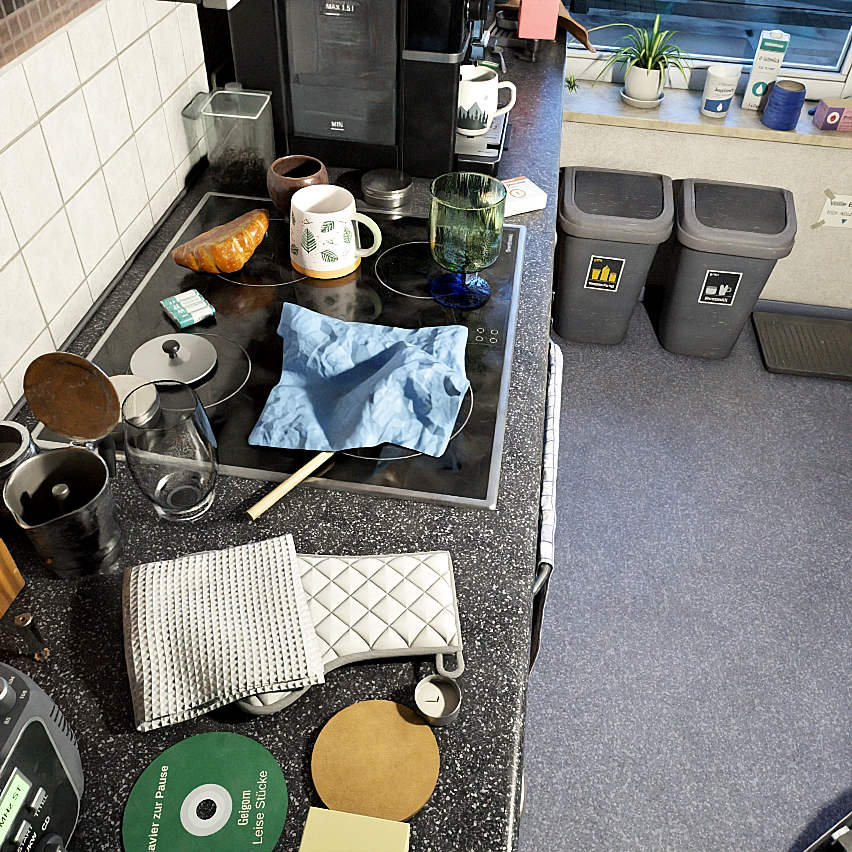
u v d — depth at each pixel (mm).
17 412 899
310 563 737
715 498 2131
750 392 2451
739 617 1865
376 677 685
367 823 528
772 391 2458
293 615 687
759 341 2606
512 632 721
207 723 650
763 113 2337
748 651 1801
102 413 723
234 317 1038
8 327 875
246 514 797
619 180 2321
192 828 590
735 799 1563
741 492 2150
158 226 1193
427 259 1156
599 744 1632
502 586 757
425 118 1264
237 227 1081
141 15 1075
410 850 586
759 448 2275
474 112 1331
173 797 606
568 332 2579
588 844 1493
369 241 1185
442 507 825
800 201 2470
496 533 803
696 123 2329
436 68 1209
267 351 990
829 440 2310
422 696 667
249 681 640
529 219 1258
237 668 647
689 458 2235
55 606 723
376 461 862
